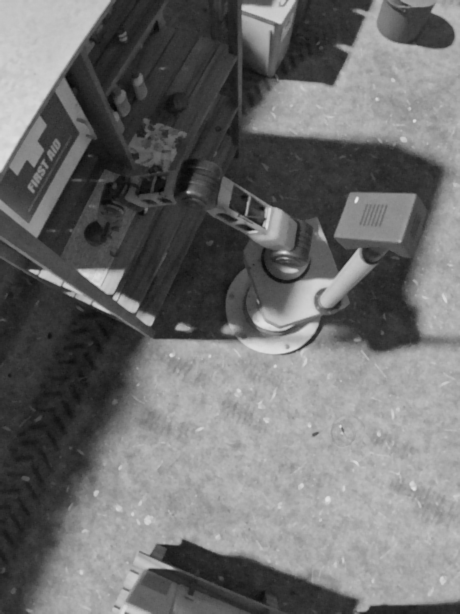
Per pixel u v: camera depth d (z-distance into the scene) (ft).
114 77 4.136
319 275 5.114
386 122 8.753
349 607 7.138
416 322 8.029
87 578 7.221
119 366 7.890
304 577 7.242
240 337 7.818
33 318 8.039
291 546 7.343
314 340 7.976
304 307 5.049
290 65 8.989
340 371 7.880
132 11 4.287
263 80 8.916
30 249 3.163
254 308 7.595
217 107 6.975
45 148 3.920
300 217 8.383
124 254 5.316
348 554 7.308
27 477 7.523
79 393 7.801
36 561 7.263
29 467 7.559
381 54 9.064
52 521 7.394
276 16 7.258
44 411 7.738
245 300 7.753
